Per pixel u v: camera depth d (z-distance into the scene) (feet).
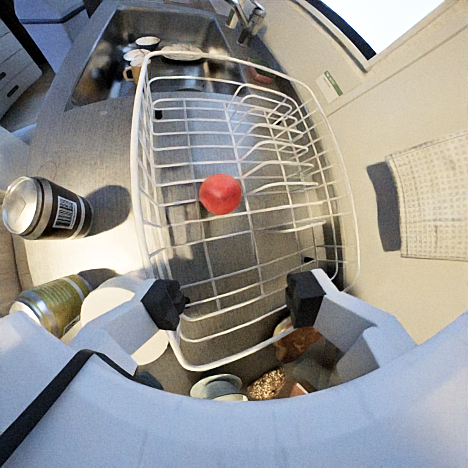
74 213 0.391
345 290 0.622
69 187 0.517
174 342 0.340
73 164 0.519
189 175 0.762
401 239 0.469
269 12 0.601
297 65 0.792
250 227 0.802
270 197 0.933
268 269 0.907
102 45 0.504
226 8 1.040
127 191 0.646
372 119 0.532
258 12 0.526
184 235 0.744
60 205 0.305
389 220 0.625
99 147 0.578
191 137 0.769
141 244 0.330
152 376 0.601
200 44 1.350
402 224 0.453
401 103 0.329
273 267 0.920
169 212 0.721
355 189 0.814
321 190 1.049
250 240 0.870
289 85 0.947
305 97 0.906
